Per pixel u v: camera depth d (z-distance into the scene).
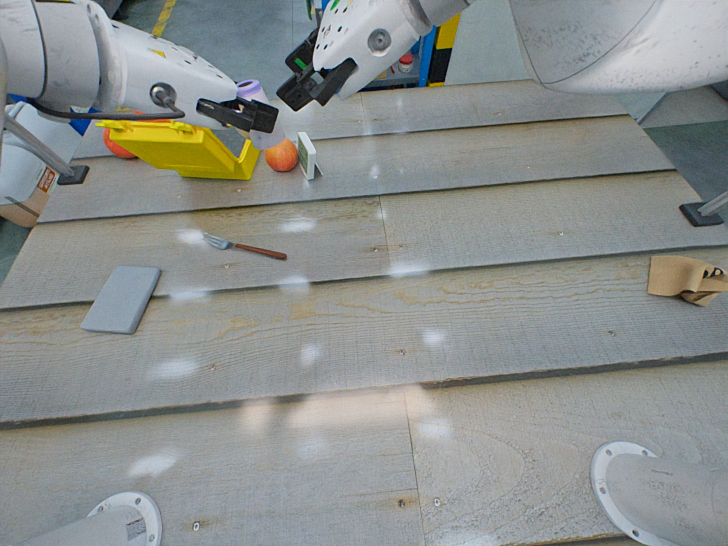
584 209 0.661
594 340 0.522
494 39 1.198
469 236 0.634
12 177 1.345
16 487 0.440
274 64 2.299
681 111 1.901
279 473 0.440
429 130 0.803
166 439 0.465
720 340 0.516
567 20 0.160
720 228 0.627
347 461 0.445
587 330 0.530
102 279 0.607
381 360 0.515
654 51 0.166
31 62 0.178
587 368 0.500
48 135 1.515
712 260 0.591
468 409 0.474
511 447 0.448
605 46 0.169
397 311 0.557
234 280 0.598
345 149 0.775
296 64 0.342
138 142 0.544
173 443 0.462
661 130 1.821
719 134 1.790
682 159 1.699
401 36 0.237
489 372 0.501
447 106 0.851
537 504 0.415
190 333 0.547
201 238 0.620
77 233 0.665
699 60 0.151
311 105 0.870
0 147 0.159
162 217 0.681
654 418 0.462
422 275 0.592
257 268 0.610
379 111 0.848
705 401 0.471
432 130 0.803
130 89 0.219
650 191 0.681
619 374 0.494
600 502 0.409
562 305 0.554
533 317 0.545
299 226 0.659
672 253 0.601
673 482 0.333
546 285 0.575
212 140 0.560
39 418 0.484
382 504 0.419
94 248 0.645
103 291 0.573
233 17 2.700
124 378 0.511
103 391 0.502
